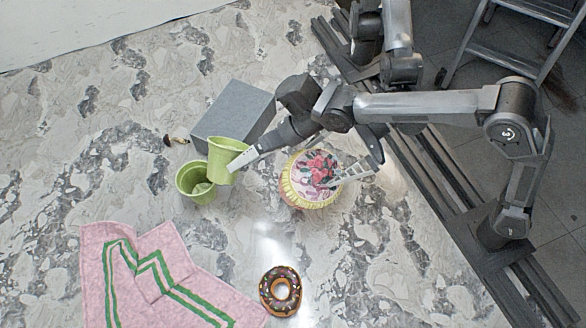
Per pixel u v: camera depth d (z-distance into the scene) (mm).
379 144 824
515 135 584
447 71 2257
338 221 990
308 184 850
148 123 1143
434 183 993
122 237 969
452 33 2576
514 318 843
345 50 1204
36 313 896
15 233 988
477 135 2197
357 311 887
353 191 1029
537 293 870
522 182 690
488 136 607
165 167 1072
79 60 1264
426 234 970
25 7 1124
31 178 1062
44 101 1187
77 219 1003
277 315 870
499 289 866
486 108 592
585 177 2063
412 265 934
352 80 1147
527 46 2511
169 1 1294
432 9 2687
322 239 968
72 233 986
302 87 742
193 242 970
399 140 1054
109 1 1211
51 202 1027
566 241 1901
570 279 1815
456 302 893
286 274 892
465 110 613
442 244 958
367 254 949
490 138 609
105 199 1029
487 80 2384
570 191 2026
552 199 2006
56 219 1004
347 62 1181
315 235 973
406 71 783
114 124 1143
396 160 1071
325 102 755
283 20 1338
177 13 1338
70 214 1010
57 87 1212
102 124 1143
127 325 860
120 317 861
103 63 1257
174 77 1225
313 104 759
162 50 1280
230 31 1317
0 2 1087
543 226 1939
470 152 2145
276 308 857
